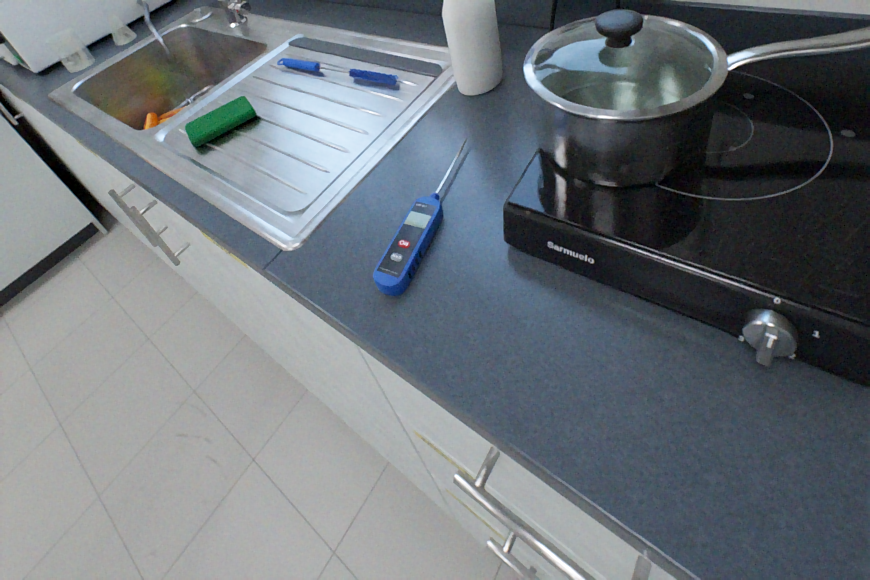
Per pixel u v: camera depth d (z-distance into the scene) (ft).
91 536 3.879
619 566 1.391
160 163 2.648
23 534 4.012
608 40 1.501
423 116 2.427
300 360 3.185
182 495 3.956
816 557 0.964
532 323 1.472
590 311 1.458
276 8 4.158
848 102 1.576
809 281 1.179
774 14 2.058
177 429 4.396
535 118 1.686
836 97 1.605
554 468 1.178
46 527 4.012
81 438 4.548
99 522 3.946
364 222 1.963
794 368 1.221
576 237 1.474
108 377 4.998
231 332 5.070
